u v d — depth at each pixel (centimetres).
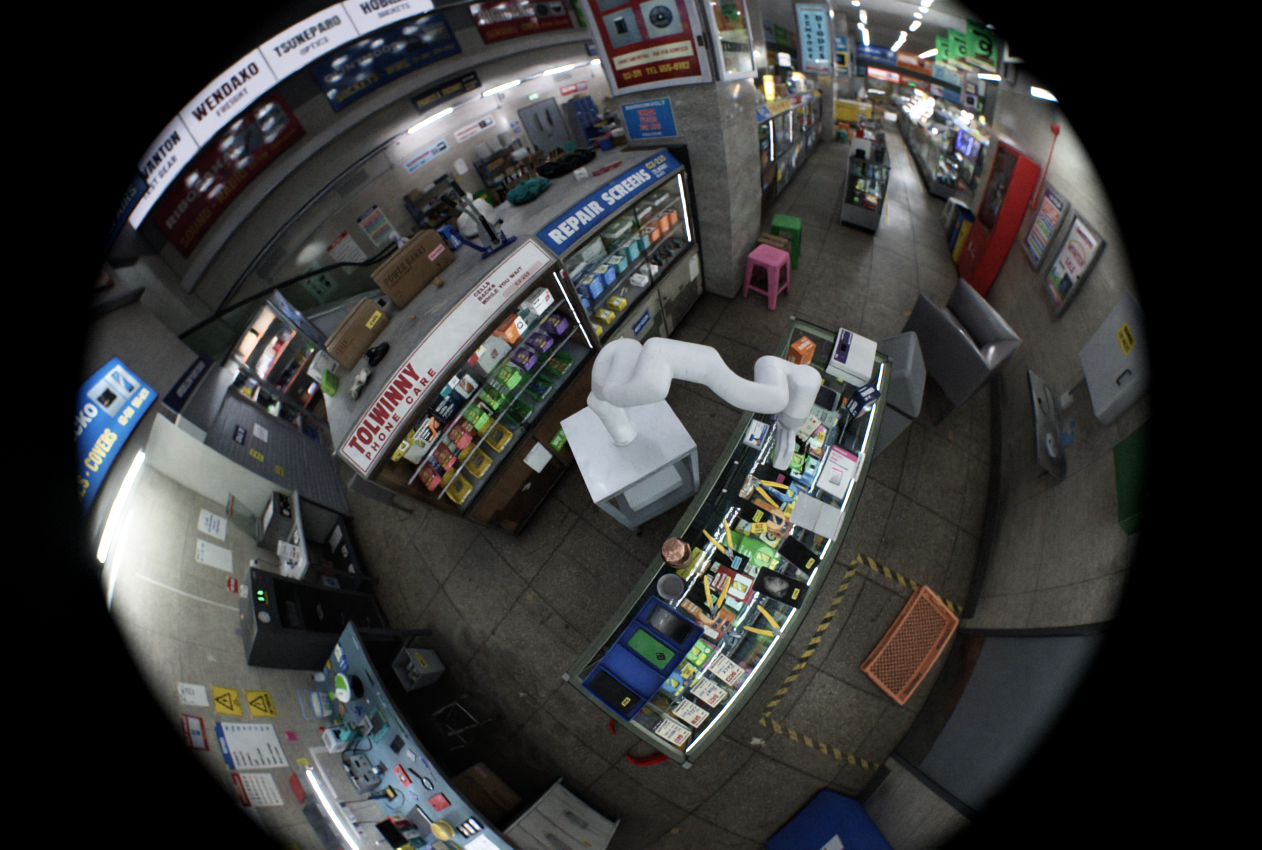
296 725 60.7
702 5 64.9
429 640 177.4
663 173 159.4
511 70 485.5
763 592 73.6
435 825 47.4
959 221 180.8
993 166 82.9
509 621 174.9
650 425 126.5
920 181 311.0
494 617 178.4
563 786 103.3
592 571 180.4
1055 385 60.3
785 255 210.6
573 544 192.5
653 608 80.7
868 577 128.4
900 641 100.8
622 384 68.1
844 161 387.9
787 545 78.0
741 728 108.1
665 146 163.7
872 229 255.8
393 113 369.4
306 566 148.7
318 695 86.2
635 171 150.9
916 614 104.3
